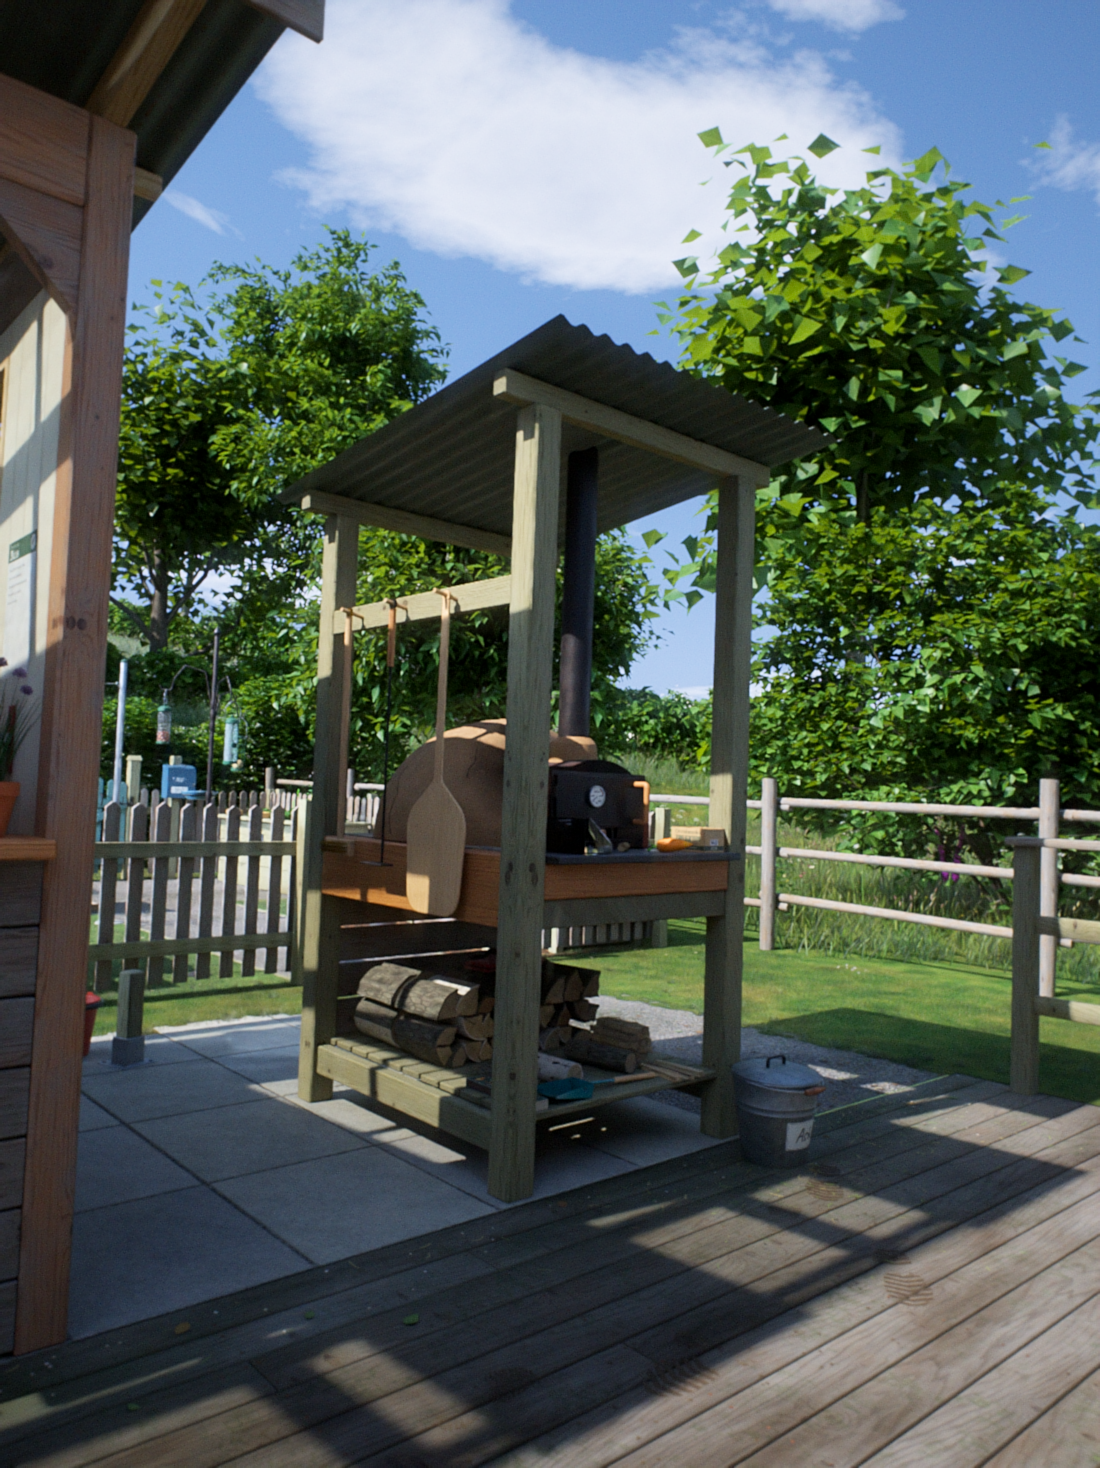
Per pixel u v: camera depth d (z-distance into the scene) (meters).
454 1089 3.007
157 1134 3.135
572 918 2.881
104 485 2.037
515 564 2.840
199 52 2.092
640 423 3.103
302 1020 3.558
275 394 26.755
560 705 3.311
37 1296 1.937
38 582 2.104
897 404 20.923
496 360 2.756
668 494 3.746
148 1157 2.943
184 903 5.212
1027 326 22.193
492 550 4.068
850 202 23.253
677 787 21.751
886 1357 2.027
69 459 2.000
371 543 11.639
